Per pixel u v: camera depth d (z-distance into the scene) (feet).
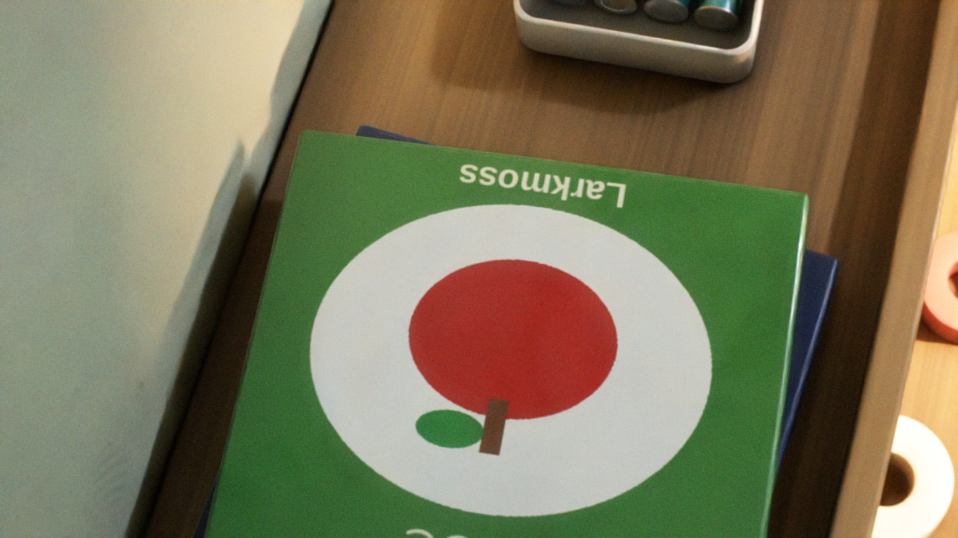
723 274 1.544
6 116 1.175
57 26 1.219
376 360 1.547
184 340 1.633
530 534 1.471
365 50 1.787
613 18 1.760
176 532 1.609
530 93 1.748
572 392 1.516
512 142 1.729
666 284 1.546
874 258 1.642
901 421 3.492
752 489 1.466
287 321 1.570
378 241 1.591
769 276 1.538
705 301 1.536
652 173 1.591
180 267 1.579
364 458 1.513
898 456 3.475
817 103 1.711
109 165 1.369
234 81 1.603
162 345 1.579
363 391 1.537
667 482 1.476
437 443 1.511
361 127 1.691
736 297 1.534
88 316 1.397
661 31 1.749
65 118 1.269
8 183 1.202
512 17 1.784
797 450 1.578
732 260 1.548
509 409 1.516
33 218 1.255
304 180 1.623
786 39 1.742
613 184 1.588
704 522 1.459
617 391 1.512
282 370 1.552
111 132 1.358
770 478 1.469
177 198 1.532
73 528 1.461
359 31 1.797
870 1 1.749
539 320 1.545
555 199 1.589
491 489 1.490
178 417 1.664
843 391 1.595
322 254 1.592
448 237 1.585
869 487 1.497
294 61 1.759
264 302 1.580
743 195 1.571
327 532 1.490
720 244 1.555
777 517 1.556
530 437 1.505
